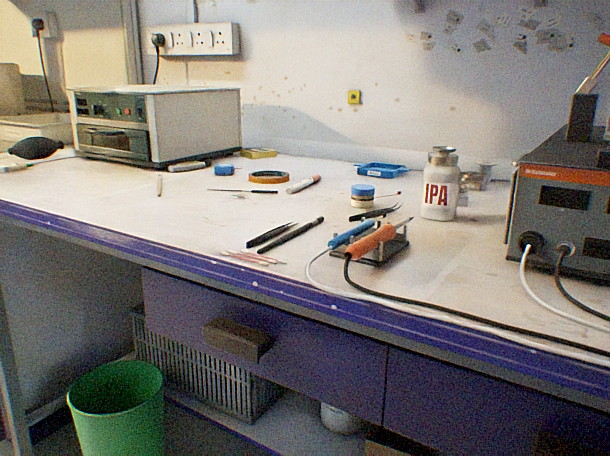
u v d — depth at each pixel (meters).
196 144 1.185
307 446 1.126
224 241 0.673
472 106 1.054
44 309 1.287
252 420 1.190
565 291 0.508
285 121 1.324
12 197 0.888
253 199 0.887
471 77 1.041
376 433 1.134
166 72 1.516
